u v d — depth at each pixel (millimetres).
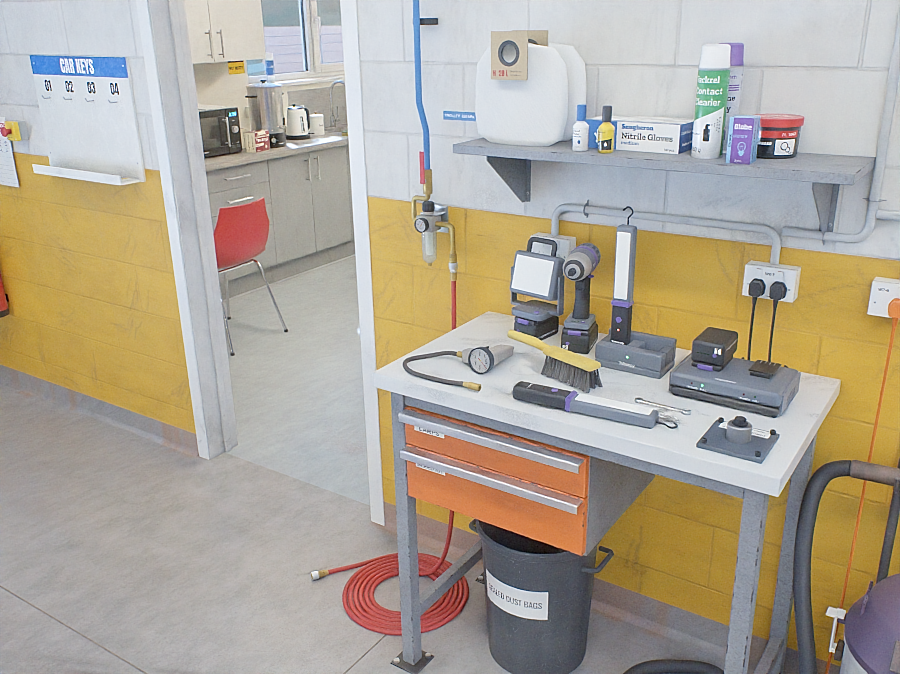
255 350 4761
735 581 1760
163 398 3646
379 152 2601
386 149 2583
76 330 3867
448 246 2562
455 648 2492
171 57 3075
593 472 1925
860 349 1990
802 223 1977
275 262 5832
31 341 4121
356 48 2525
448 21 2333
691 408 1897
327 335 4965
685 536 2406
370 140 2606
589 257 2128
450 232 2479
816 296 2009
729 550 2342
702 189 2083
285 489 3349
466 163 2438
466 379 2069
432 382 2056
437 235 2573
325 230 6194
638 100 2105
